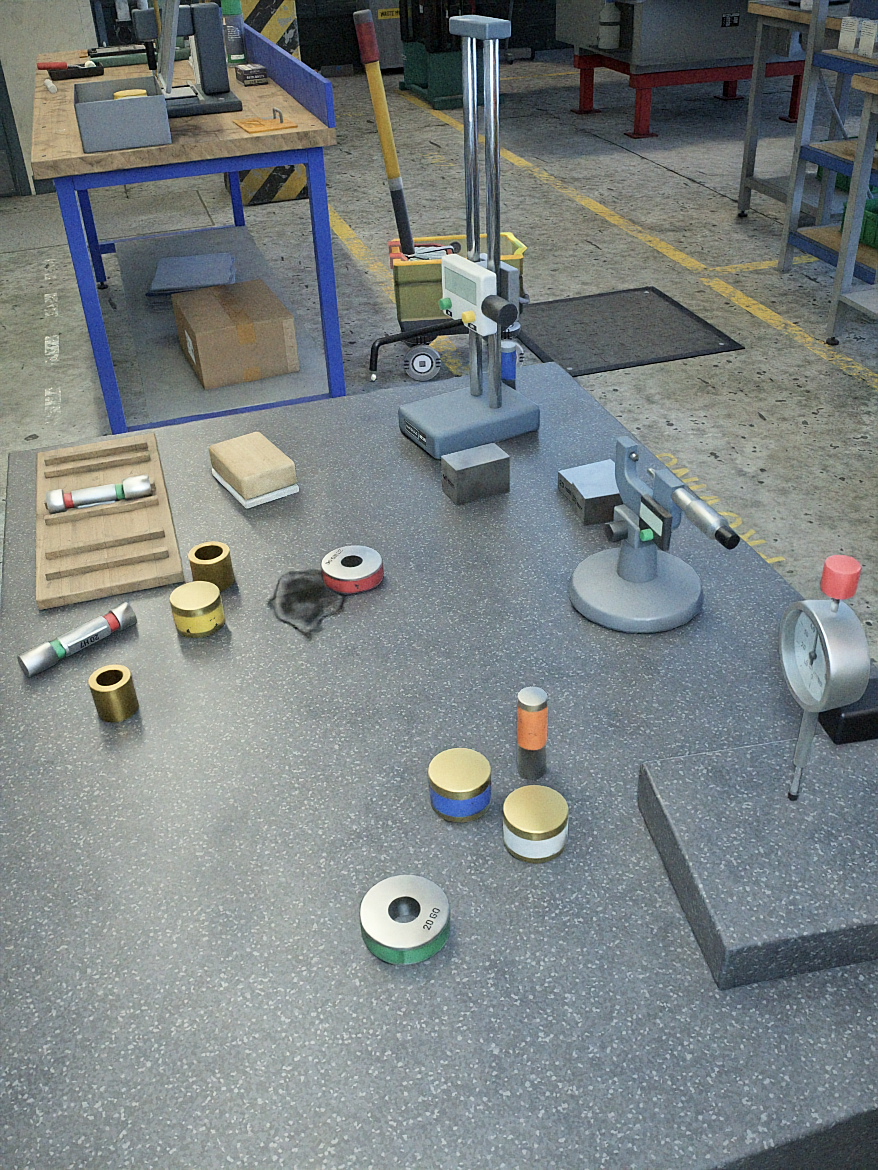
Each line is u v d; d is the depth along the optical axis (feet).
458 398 3.886
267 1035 1.919
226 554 3.070
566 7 21.290
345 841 2.297
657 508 2.693
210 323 9.624
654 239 14.913
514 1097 1.805
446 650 2.834
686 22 18.831
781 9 13.575
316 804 2.390
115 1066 1.877
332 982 2.007
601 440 3.798
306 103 8.759
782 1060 1.840
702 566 3.116
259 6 15.641
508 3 28.947
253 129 8.140
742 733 2.527
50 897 2.196
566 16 21.377
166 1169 1.722
